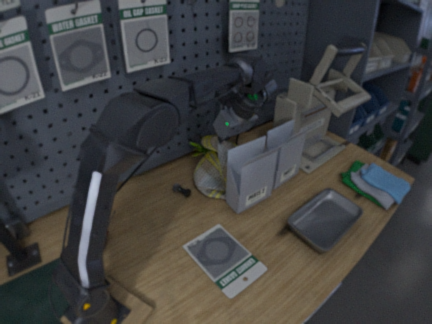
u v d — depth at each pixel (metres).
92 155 0.283
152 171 0.798
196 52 0.670
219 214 0.657
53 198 0.607
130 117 0.290
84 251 0.303
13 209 0.539
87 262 0.310
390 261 1.441
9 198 0.521
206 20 0.633
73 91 0.518
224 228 0.620
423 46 1.211
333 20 0.818
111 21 0.490
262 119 1.003
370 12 0.693
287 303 0.460
